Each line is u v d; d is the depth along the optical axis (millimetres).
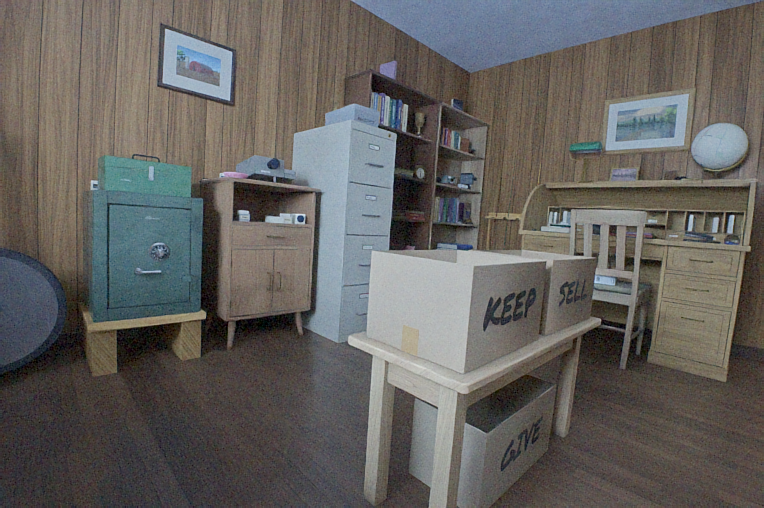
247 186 2141
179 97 2030
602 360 2193
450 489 779
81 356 1710
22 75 1561
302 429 1271
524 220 2743
